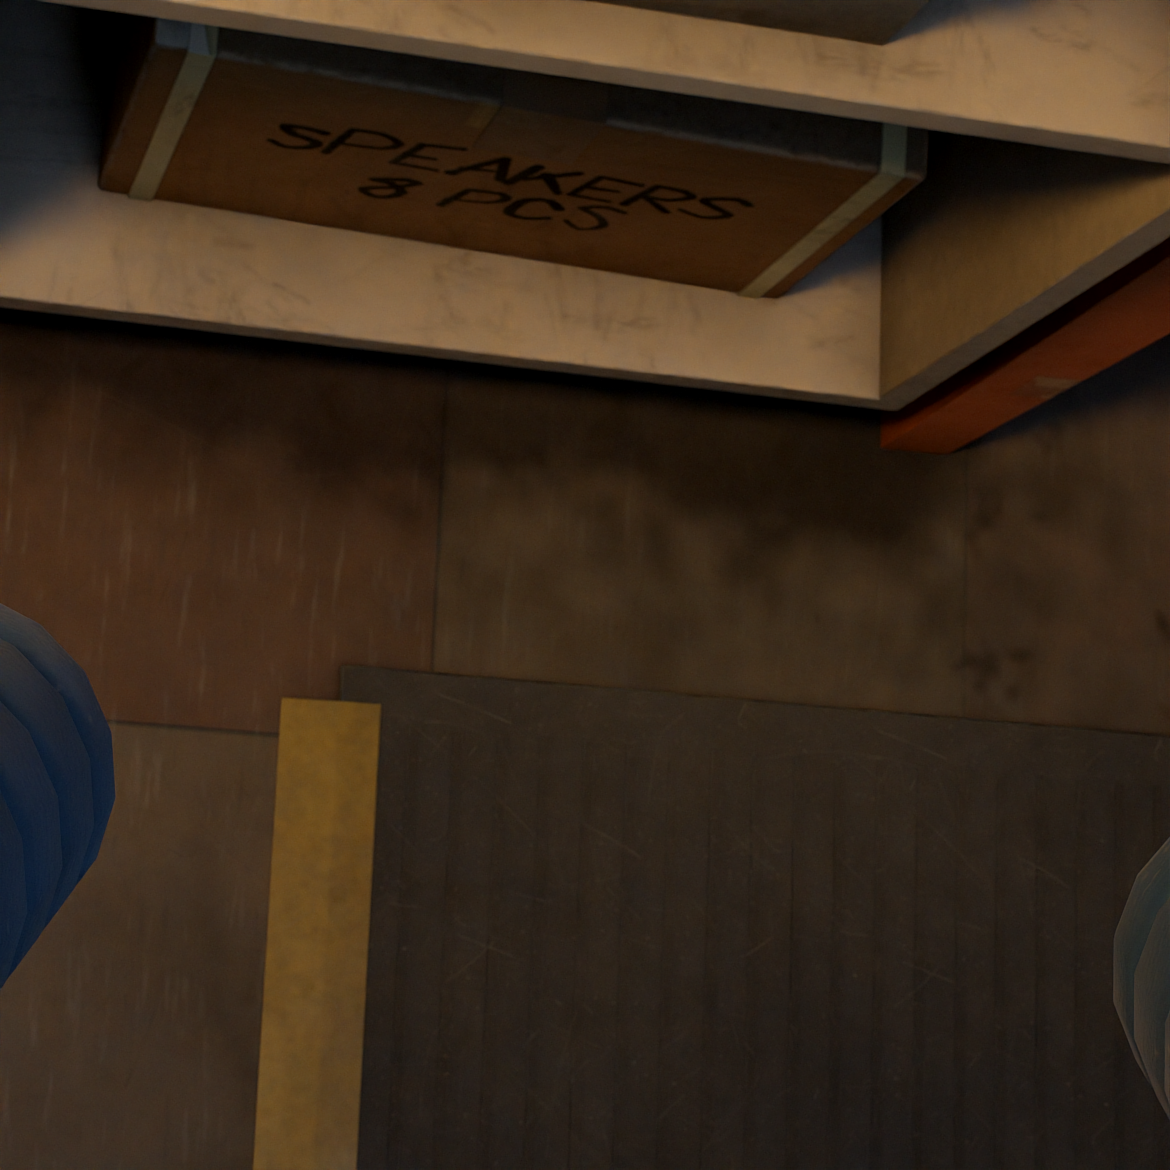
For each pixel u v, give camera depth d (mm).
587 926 1518
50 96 1426
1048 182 1337
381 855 1495
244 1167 1449
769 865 1554
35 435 1491
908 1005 1561
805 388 1511
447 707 1520
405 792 1505
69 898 1450
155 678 1484
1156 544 1662
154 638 1488
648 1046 1515
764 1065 1531
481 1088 1486
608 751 1541
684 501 1585
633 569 1569
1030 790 1606
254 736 1492
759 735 1567
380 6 1084
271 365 1534
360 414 1542
